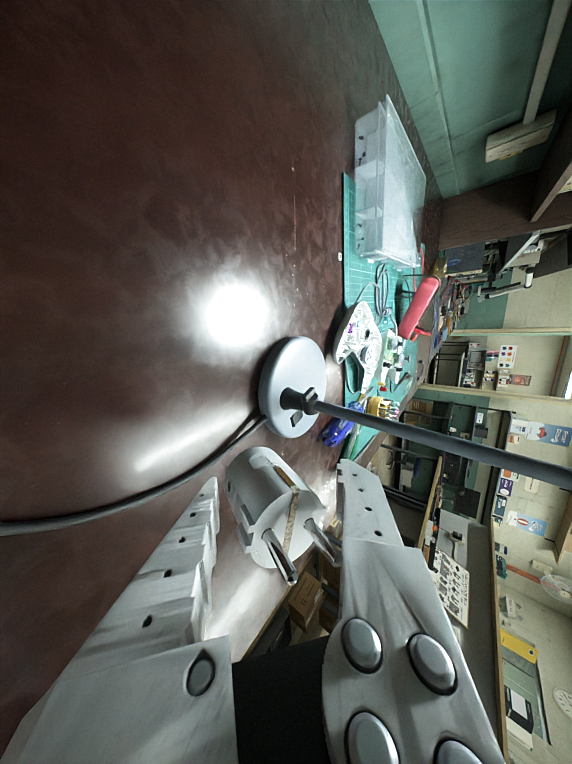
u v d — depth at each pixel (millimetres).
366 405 429
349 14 277
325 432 334
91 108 114
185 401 170
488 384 6406
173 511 172
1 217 97
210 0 152
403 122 468
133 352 140
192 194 157
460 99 485
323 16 241
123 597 54
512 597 3788
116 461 139
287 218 233
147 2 127
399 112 444
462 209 918
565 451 3068
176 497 173
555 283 2752
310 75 235
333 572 1784
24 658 118
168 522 170
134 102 127
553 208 781
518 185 815
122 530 146
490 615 1660
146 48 128
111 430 136
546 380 5691
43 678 124
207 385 182
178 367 163
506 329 3105
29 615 117
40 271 107
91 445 129
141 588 55
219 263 179
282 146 216
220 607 221
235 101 174
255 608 265
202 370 178
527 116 526
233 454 212
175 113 143
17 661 116
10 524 106
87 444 128
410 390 861
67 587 128
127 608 51
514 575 3821
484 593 1784
